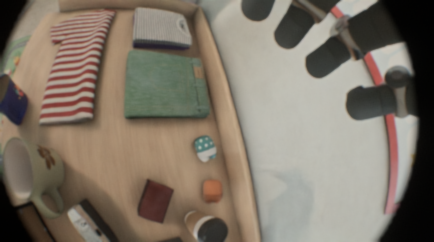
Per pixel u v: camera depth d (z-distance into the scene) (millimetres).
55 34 197
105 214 192
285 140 256
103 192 209
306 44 195
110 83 284
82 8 262
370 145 106
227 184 359
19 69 117
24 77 133
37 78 165
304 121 219
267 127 294
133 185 248
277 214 256
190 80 367
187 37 404
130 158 263
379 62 77
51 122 175
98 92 263
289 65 235
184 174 312
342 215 124
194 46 462
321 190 177
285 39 55
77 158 200
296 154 233
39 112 162
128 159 261
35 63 160
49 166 122
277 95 268
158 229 235
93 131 236
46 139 164
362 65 111
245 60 335
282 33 54
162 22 369
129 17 362
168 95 322
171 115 315
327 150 178
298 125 230
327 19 143
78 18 248
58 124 191
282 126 261
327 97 177
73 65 229
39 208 65
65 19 225
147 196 213
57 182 140
